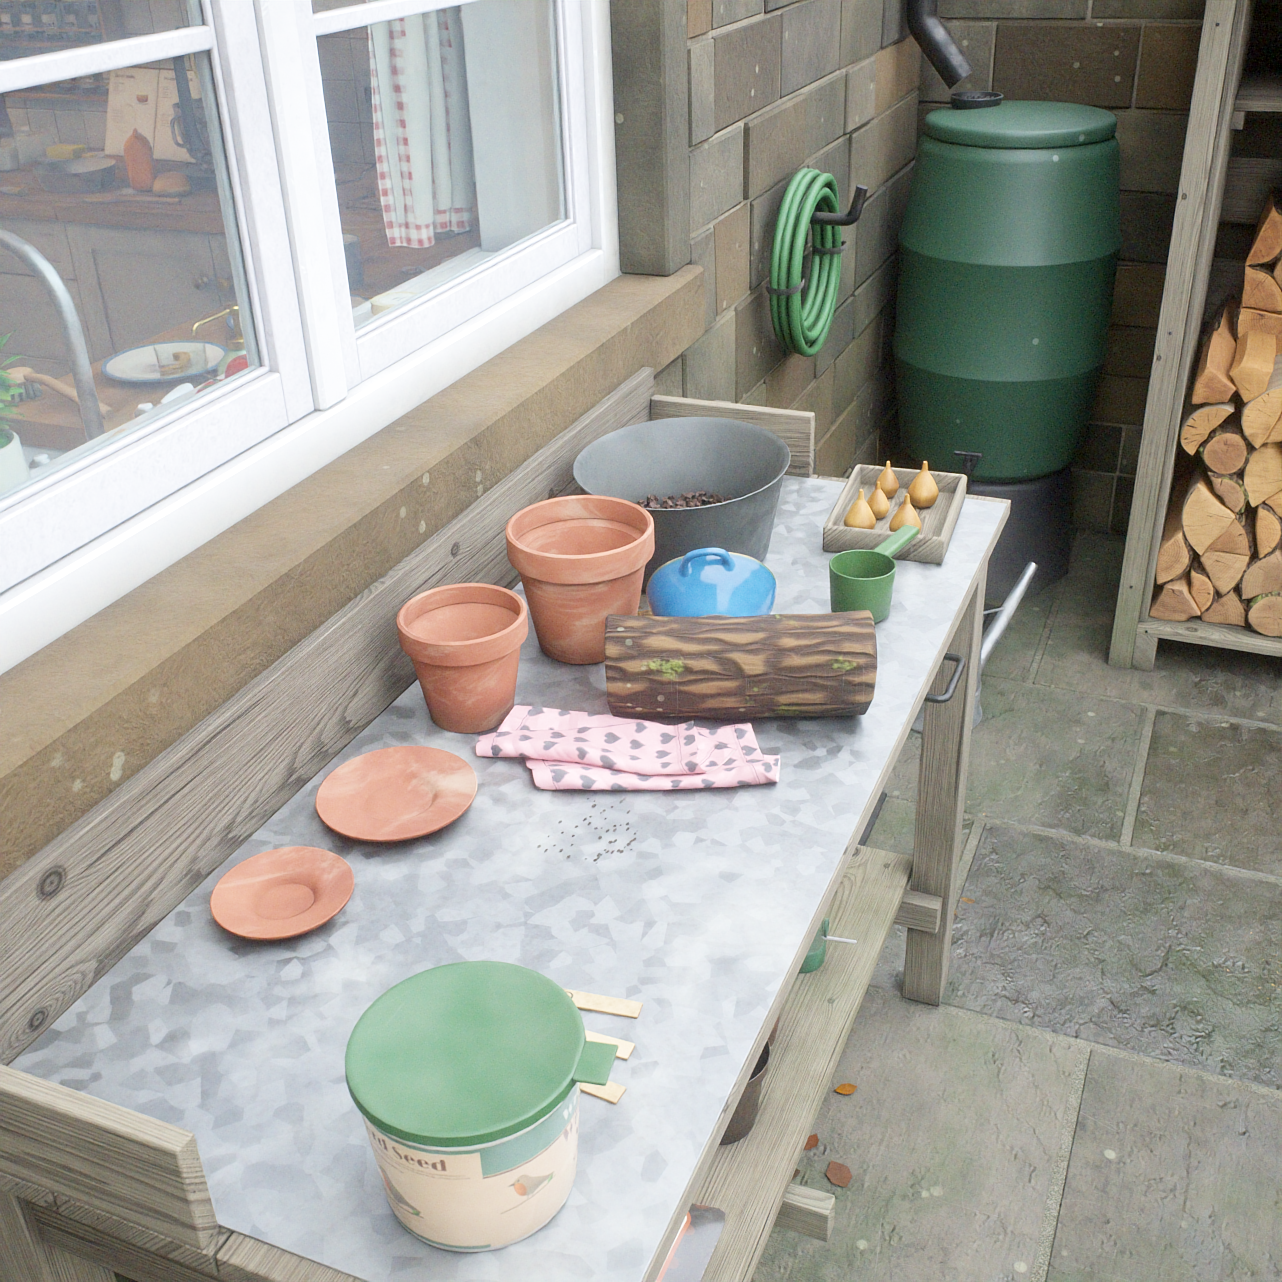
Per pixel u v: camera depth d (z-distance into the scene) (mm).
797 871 1236
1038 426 3228
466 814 1324
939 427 3295
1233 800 2718
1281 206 2999
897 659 1547
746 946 1154
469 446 1597
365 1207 944
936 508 1869
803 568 1746
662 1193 946
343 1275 902
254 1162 979
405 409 1667
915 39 3149
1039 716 2996
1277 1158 1989
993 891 2507
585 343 1868
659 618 1428
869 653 1391
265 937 1155
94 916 1129
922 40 3131
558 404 1792
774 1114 1779
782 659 1395
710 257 2289
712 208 2271
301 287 1463
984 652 3025
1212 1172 1972
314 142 1457
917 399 3314
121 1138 894
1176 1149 2008
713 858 1255
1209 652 3204
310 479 1492
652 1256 905
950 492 1908
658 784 1339
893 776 2822
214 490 1372
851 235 3059
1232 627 3078
